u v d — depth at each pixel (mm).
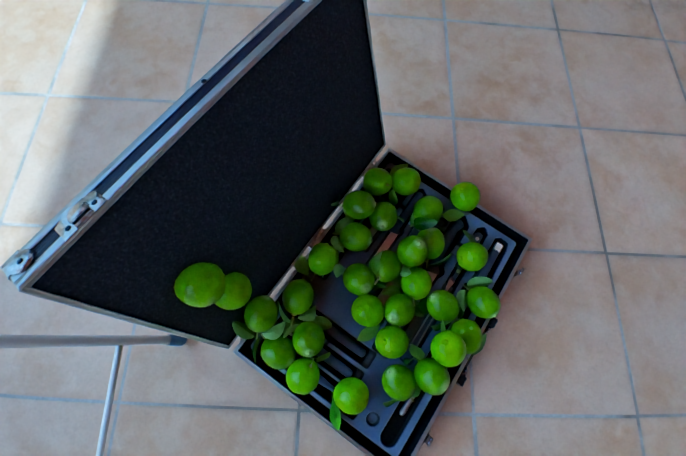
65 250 274
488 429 595
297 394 561
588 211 740
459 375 564
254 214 457
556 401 615
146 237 336
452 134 783
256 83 360
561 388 623
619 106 836
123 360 599
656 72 879
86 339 459
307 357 581
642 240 725
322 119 483
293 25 360
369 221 652
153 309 386
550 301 673
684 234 735
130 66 797
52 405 570
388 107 797
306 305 555
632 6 953
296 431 579
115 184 292
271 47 350
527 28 902
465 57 858
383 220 601
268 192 460
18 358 590
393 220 608
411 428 544
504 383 621
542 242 711
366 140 619
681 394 629
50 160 712
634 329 664
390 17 887
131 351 604
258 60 344
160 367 599
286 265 590
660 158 794
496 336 646
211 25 848
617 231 728
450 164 758
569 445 593
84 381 585
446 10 906
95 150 724
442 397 555
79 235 278
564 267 697
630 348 652
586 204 745
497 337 646
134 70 794
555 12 927
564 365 636
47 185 694
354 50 470
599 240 720
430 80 828
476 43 875
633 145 801
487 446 587
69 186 696
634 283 694
